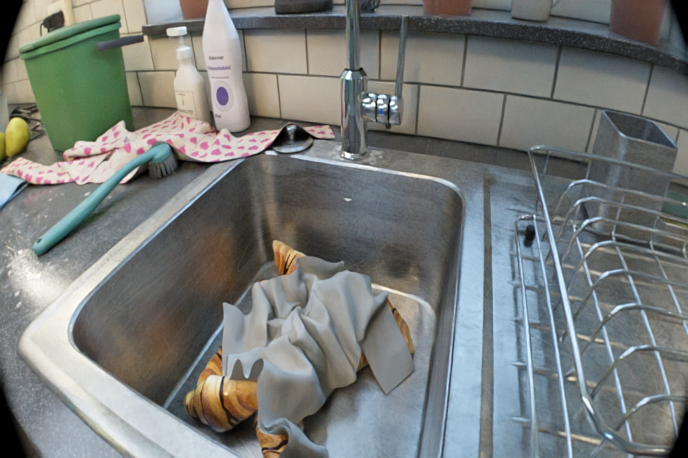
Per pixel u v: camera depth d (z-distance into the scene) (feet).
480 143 1.947
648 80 1.476
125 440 0.730
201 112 2.248
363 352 1.569
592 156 1.138
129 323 1.281
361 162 1.806
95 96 2.084
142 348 1.349
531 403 0.751
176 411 1.458
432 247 1.777
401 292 1.967
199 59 2.431
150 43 2.538
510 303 1.059
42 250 1.283
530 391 0.774
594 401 0.790
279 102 2.344
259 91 2.357
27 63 1.911
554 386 0.834
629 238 1.193
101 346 1.150
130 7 2.464
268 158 1.968
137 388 1.326
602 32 1.526
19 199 1.695
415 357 1.648
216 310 1.797
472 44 1.748
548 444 0.727
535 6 1.631
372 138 2.073
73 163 1.863
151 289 1.379
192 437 0.750
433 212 1.712
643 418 0.732
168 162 1.759
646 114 1.532
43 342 0.939
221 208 1.773
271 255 2.195
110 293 1.192
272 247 2.180
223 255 1.818
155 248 1.386
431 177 1.662
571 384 0.833
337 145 1.981
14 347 0.921
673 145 1.085
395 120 1.677
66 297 1.089
